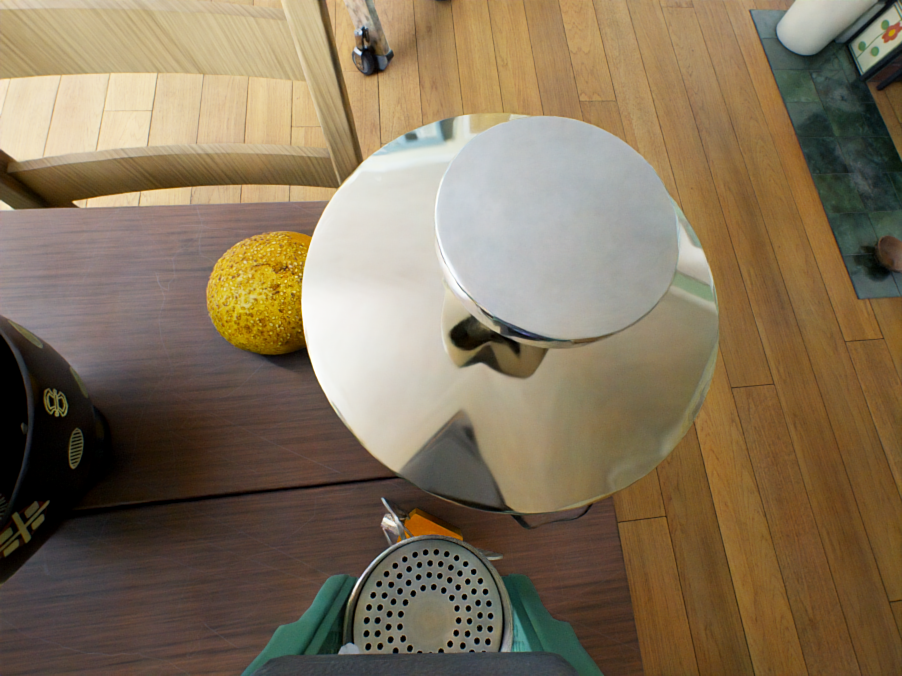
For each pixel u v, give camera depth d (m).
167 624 0.176
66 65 0.290
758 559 0.918
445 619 0.110
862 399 1.052
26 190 0.371
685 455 0.969
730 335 1.069
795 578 0.914
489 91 1.221
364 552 0.191
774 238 1.168
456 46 1.259
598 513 0.205
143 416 0.198
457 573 0.117
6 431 0.120
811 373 1.059
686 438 0.981
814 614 0.897
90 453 0.152
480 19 1.299
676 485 0.948
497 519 0.200
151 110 1.098
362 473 0.200
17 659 0.168
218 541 0.187
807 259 1.158
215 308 0.186
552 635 0.094
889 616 0.910
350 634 0.105
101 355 0.204
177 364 0.206
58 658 0.169
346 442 0.203
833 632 0.890
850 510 0.969
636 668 0.188
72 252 0.217
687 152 1.226
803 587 0.910
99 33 0.274
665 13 1.385
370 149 1.126
